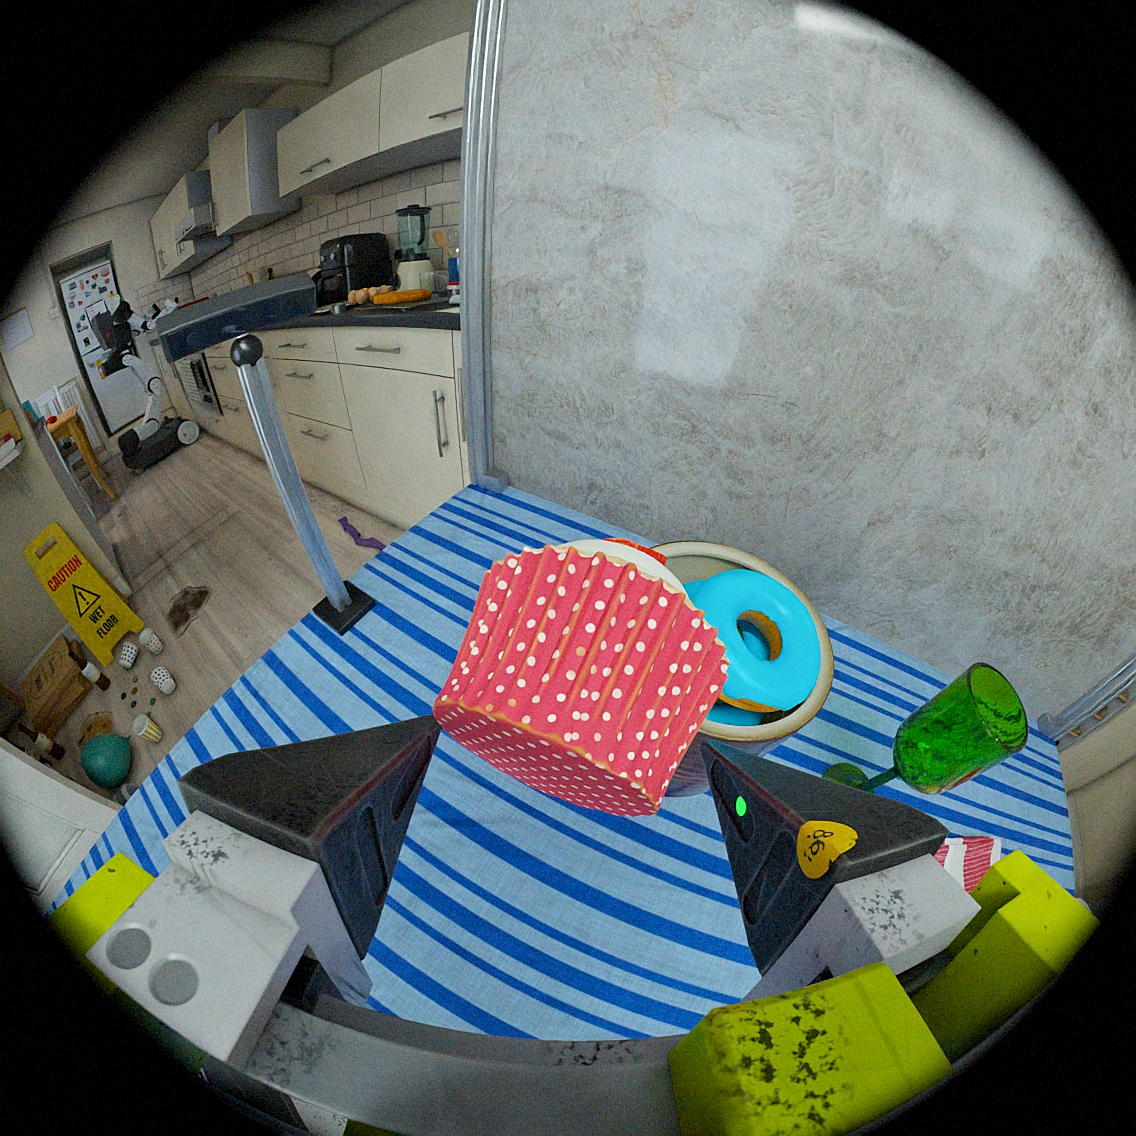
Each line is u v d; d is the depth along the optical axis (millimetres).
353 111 642
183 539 1443
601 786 70
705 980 193
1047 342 154
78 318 1239
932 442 287
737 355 349
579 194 299
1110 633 213
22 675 591
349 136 721
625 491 530
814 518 414
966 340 210
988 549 301
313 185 946
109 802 458
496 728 67
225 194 1009
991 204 116
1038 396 187
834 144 163
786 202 225
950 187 131
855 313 261
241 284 1862
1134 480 136
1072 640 261
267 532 1529
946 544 333
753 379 357
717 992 184
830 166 181
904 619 416
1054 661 291
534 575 79
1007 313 168
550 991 188
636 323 377
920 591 383
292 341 1178
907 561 374
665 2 107
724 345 349
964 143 93
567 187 297
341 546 1503
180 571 1294
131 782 650
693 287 324
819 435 355
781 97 152
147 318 1550
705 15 109
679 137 220
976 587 332
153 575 1250
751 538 476
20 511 538
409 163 944
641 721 66
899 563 382
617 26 141
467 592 462
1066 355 145
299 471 1813
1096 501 182
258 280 1772
